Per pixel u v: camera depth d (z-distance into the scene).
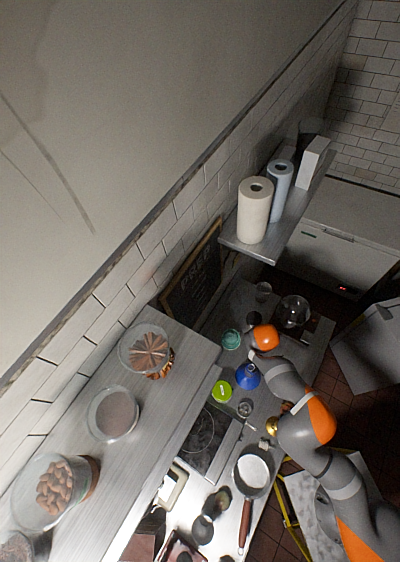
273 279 2.763
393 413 2.083
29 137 0.335
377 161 2.033
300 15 0.879
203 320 1.488
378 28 1.499
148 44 0.427
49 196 0.391
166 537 1.160
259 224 0.924
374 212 2.012
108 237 0.537
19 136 0.325
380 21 1.473
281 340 1.545
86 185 0.439
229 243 1.037
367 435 2.026
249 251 1.008
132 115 0.459
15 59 0.290
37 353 0.508
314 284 2.634
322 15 1.058
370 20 1.490
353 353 2.011
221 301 1.592
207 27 0.526
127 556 0.986
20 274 0.404
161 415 0.643
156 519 1.182
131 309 0.740
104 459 0.608
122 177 0.500
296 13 0.846
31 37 0.294
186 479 1.227
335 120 1.969
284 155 1.097
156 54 0.448
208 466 1.220
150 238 0.671
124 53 0.397
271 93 0.947
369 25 1.507
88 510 0.564
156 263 0.751
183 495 1.228
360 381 2.011
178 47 0.483
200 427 1.301
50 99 0.337
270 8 0.699
